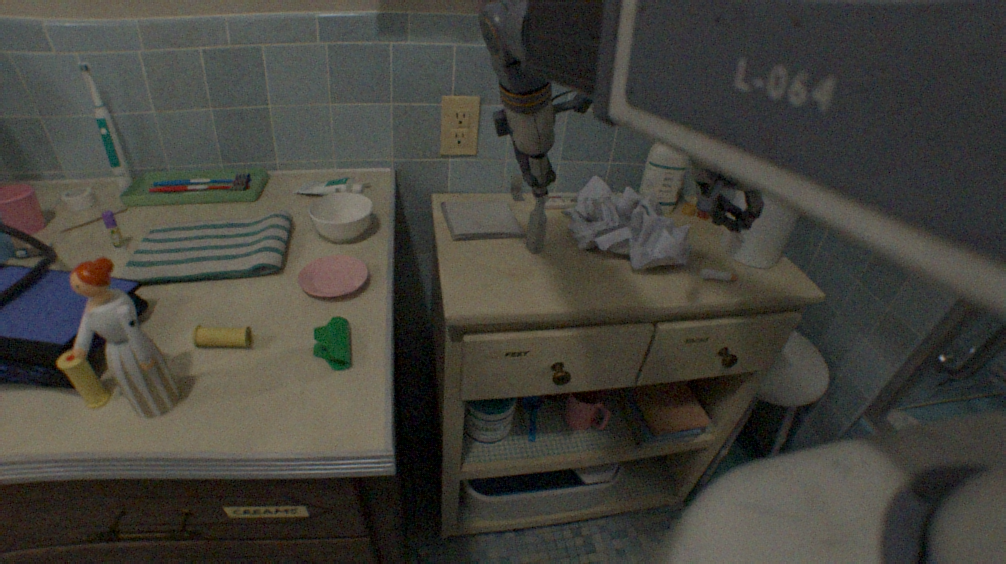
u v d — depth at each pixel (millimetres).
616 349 743
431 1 743
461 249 783
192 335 478
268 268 606
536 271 747
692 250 838
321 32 740
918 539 127
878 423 1023
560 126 905
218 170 821
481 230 817
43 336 396
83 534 464
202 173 817
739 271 793
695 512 144
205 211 736
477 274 729
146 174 798
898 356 963
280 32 728
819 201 140
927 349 909
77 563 502
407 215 970
